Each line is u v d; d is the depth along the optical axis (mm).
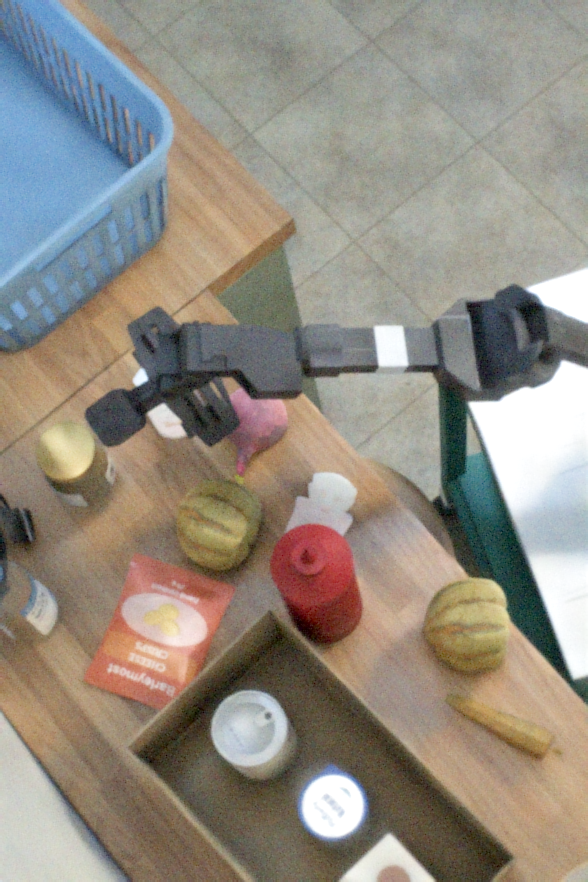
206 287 1784
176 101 1874
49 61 1825
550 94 2855
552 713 1576
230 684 1607
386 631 1624
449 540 1914
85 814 1593
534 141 2825
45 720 1632
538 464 1814
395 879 1330
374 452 2655
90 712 1629
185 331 1454
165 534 1687
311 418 1715
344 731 1589
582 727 1567
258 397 1476
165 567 1667
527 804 1547
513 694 1587
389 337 1502
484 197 2797
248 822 1568
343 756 1581
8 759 1453
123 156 1833
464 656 1535
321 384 2708
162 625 1637
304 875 1544
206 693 1560
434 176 2822
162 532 1689
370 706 1599
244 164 2874
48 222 1831
